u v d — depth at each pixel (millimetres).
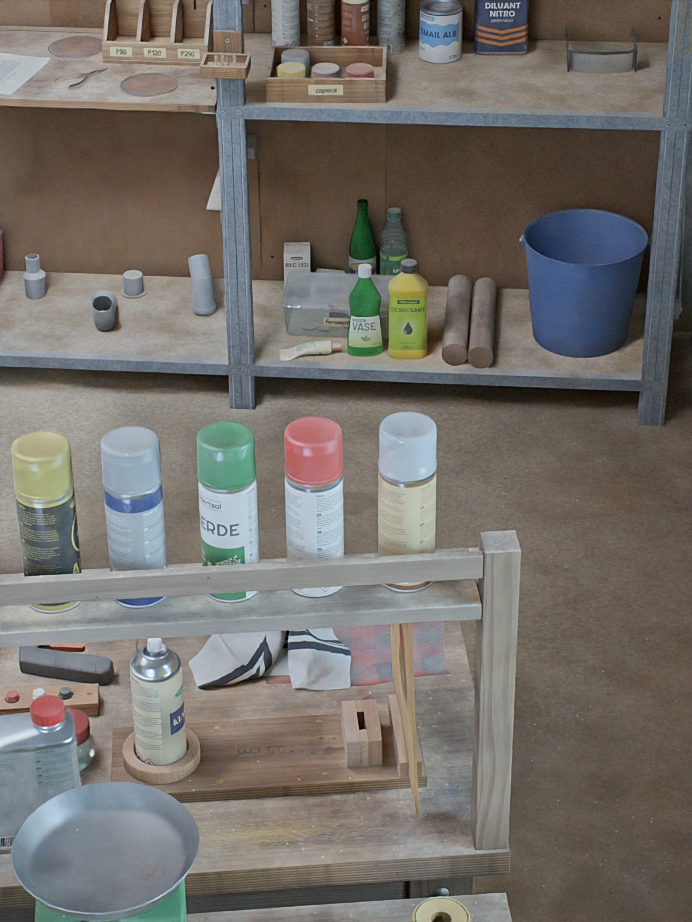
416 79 4700
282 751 2638
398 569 2285
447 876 2524
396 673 2673
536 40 4885
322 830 2545
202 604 2325
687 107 4494
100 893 2242
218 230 5219
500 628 2340
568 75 4710
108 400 5032
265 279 5281
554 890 3652
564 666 4168
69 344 5017
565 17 4850
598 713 4047
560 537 4540
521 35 4786
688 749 3959
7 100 4628
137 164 5144
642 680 4130
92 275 5311
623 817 3804
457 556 2286
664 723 4021
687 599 4351
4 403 5024
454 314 5005
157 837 2304
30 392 5066
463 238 5171
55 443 2236
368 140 5055
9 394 5059
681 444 4849
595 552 4492
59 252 5293
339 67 4738
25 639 2292
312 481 2251
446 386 5075
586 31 4863
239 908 2542
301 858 2505
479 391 5054
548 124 4540
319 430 2254
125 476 2228
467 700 2748
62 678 2787
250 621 2305
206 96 4629
